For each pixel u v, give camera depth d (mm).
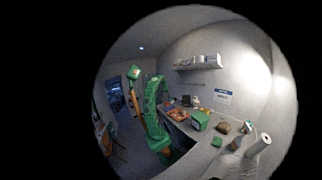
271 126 213
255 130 489
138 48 629
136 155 642
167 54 1249
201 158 326
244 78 512
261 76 344
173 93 1609
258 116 499
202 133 558
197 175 207
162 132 540
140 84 1762
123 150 524
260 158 159
